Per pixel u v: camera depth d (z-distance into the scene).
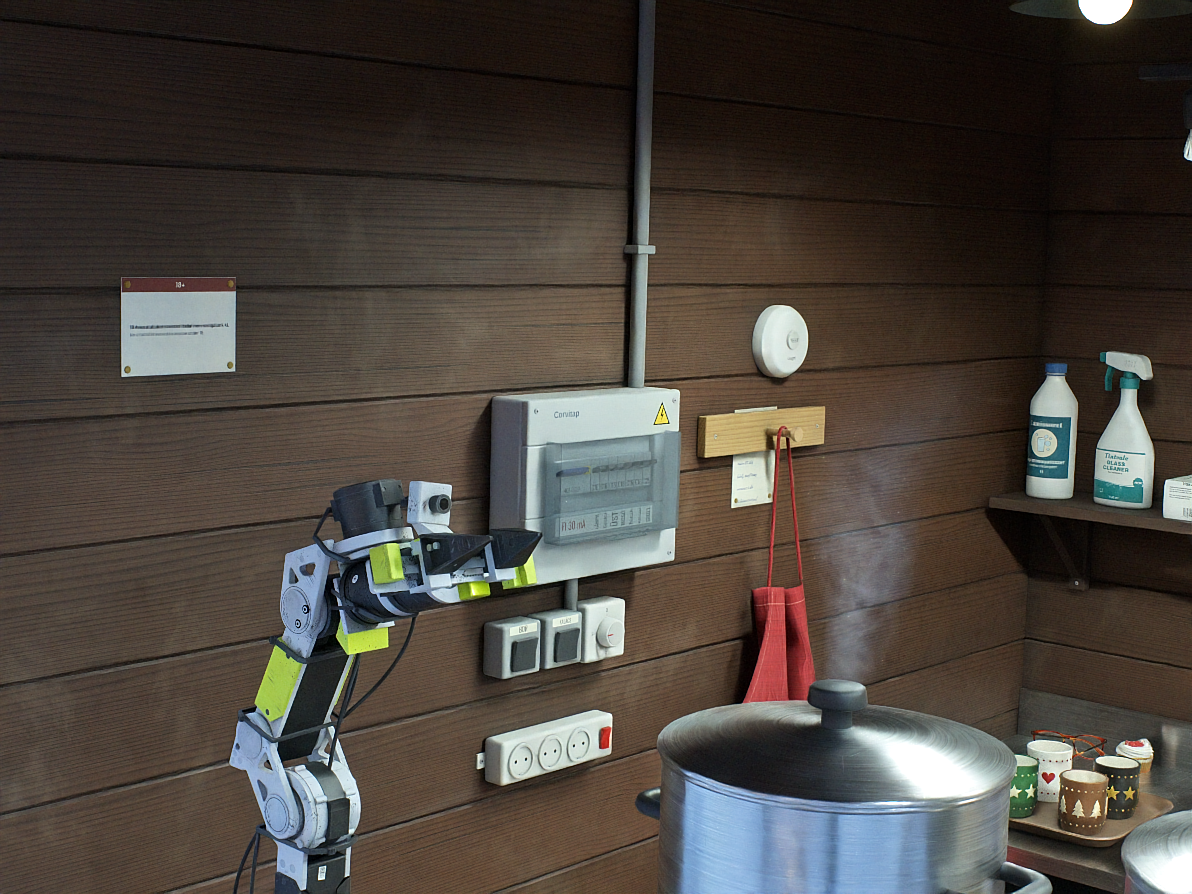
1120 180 3.254
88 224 1.865
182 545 1.992
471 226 2.269
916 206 3.020
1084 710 3.358
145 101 1.901
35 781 1.883
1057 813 2.968
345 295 2.129
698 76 2.567
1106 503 3.166
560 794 2.499
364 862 2.240
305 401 2.100
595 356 2.464
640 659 2.599
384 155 2.152
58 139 1.830
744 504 2.744
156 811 2.000
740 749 1.306
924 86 3.002
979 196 3.165
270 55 2.015
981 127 3.149
